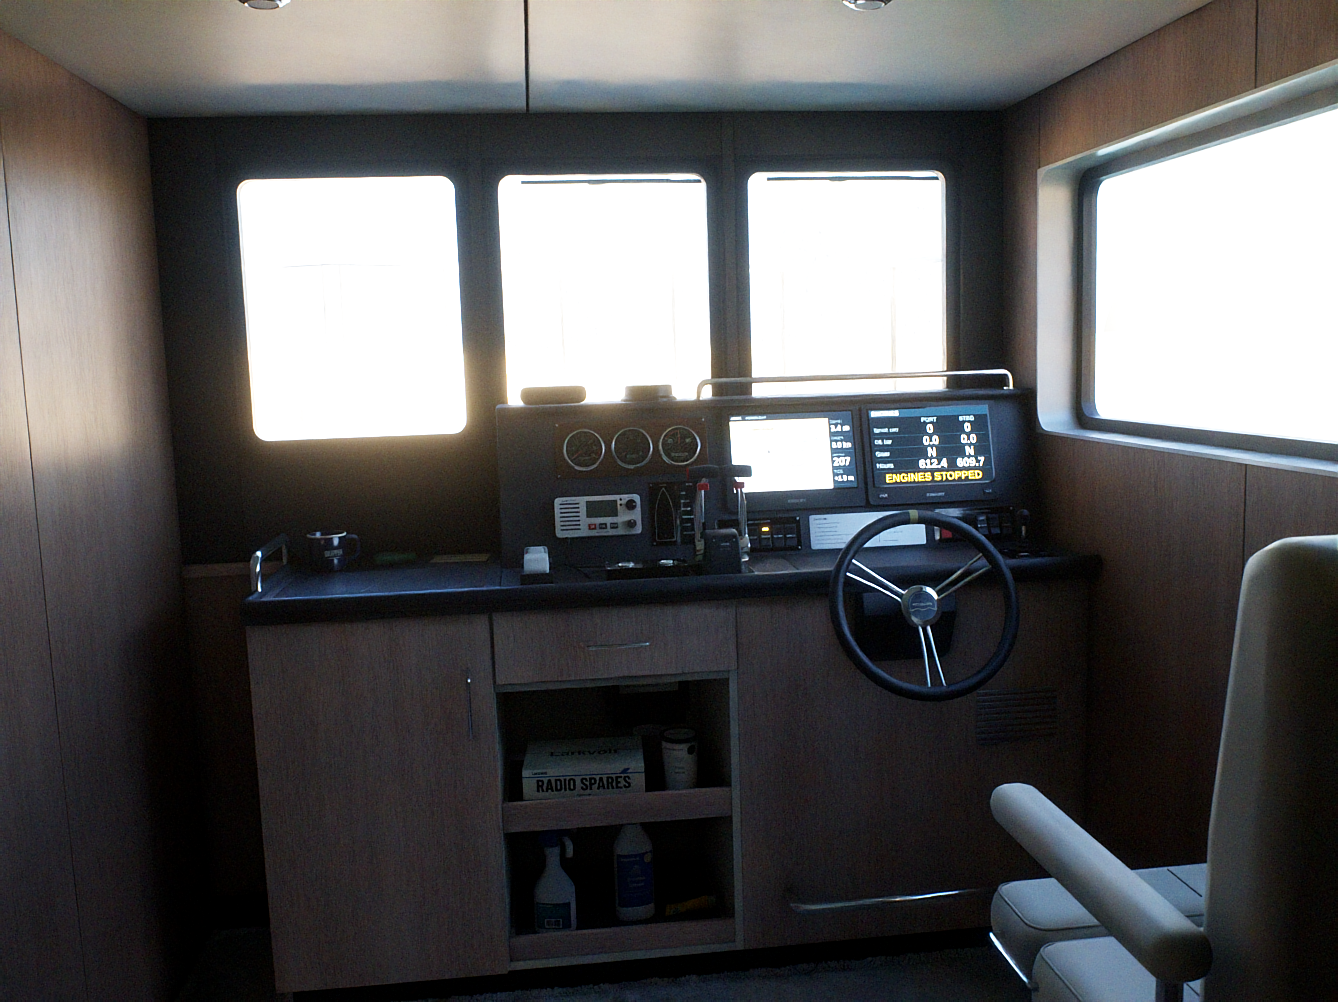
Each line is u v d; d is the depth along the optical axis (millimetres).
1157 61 2099
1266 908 878
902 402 2686
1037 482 2694
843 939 2495
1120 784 2363
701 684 2823
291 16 1848
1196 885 1413
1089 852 1067
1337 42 1629
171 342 2620
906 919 2507
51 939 1881
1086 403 2650
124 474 2328
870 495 2628
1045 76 2433
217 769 2739
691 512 2590
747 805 2432
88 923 2035
